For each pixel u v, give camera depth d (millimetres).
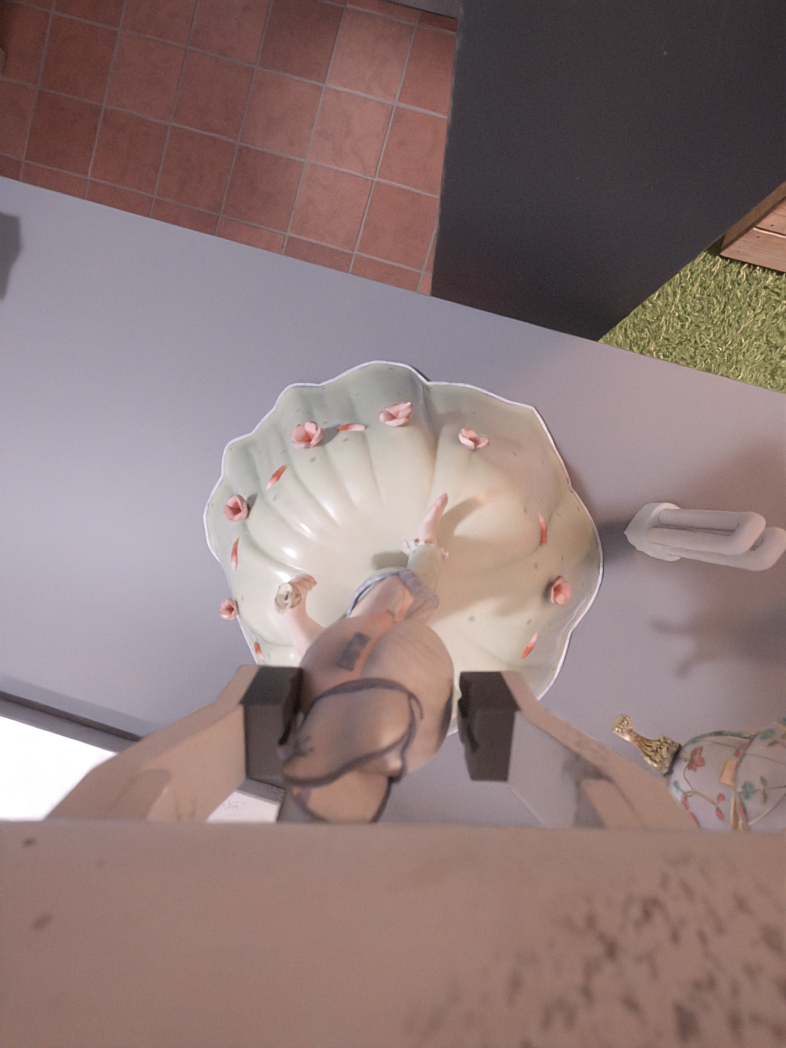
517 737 74
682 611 289
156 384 298
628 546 287
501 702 77
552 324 327
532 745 71
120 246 292
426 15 974
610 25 135
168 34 1010
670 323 1008
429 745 79
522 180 203
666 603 289
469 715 80
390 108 994
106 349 298
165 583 309
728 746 131
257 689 78
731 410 277
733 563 198
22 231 295
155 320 294
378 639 89
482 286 303
